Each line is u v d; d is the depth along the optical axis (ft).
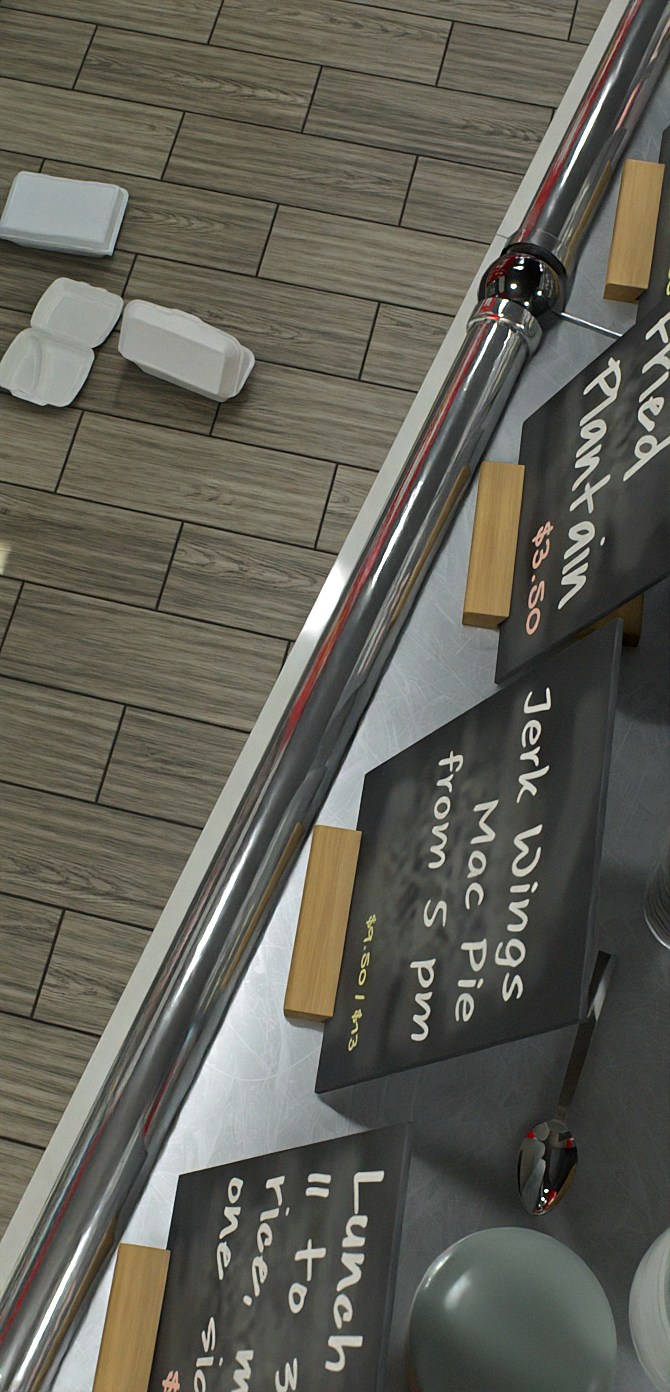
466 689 4.018
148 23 11.542
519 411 4.346
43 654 9.535
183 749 9.281
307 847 3.856
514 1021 2.915
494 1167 3.553
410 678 4.032
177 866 8.998
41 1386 3.337
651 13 4.786
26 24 11.551
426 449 4.192
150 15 11.572
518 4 11.576
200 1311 3.199
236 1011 3.699
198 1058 3.621
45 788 9.193
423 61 11.369
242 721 9.347
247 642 9.552
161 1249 3.426
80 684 9.454
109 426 10.172
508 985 2.974
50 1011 8.677
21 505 9.947
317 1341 2.718
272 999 3.709
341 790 3.913
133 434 10.146
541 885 2.979
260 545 9.815
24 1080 8.530
